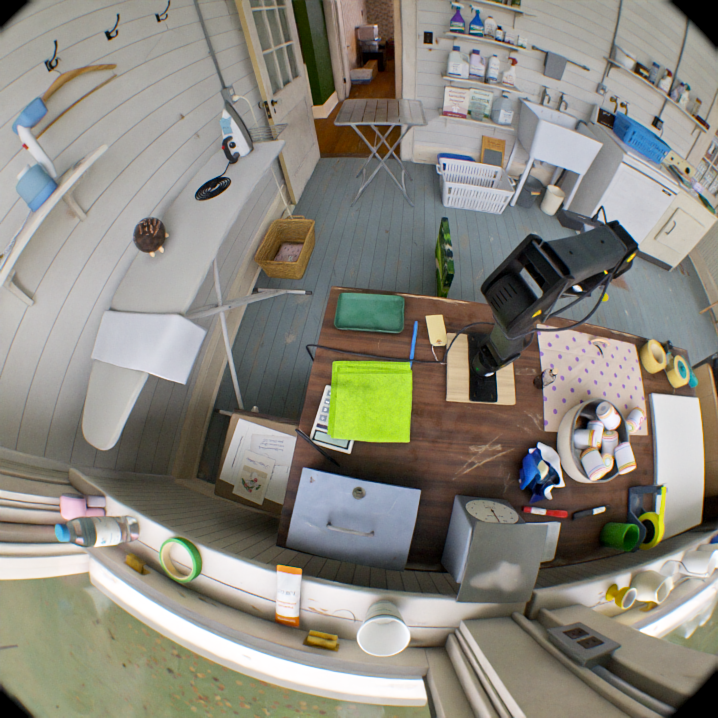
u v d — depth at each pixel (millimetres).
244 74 1067
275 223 1798
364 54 3770
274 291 1718
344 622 362
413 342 746
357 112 1429
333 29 2095
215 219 816
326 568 616
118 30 271
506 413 657
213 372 1508
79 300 649
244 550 615
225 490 808
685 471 461
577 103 1196
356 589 392
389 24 3890
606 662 107
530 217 1915
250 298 1322
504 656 208
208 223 813
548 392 662
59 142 371
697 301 1467
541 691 111
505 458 614
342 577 569
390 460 644
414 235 1881
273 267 1614
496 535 386
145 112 634
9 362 407
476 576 361
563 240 298
